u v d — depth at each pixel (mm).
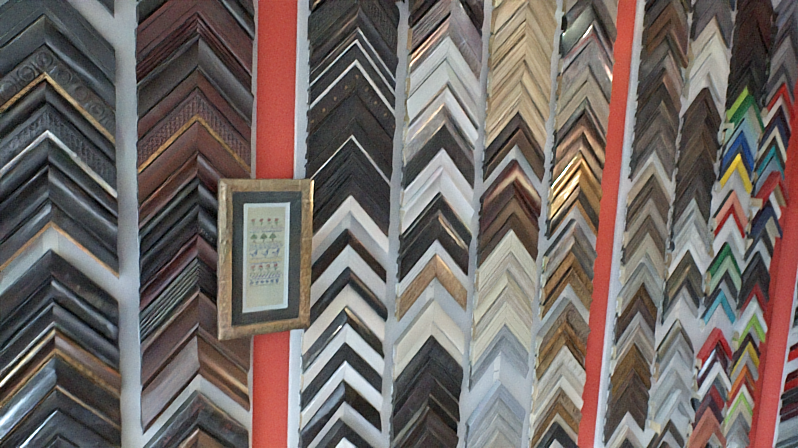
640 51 1915
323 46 1311
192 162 1192
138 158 1136
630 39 1901
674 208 2115
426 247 1534
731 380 2491
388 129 1427
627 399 2107
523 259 1731
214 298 1254
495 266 1674
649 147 1961
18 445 1097
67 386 1121
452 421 1671
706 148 2172
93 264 1139
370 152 1410
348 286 1432
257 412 1380
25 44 1016
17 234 1048
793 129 2546
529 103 1662
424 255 1539
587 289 1908
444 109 1532
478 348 1681
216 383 1268
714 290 2322
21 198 1042
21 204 1046
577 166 1796
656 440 2249
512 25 1594
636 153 1944
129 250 1171
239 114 1250
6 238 1056
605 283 2003
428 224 1533
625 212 1983
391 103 1422
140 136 1137
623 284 2000
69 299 1110
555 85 1734
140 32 1108
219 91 1208
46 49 1030
